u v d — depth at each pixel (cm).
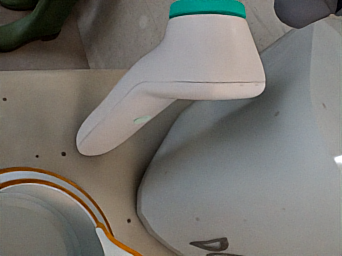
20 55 106.3
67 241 18.9
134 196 23.8
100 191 22.5
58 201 17.8
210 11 12.5
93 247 17.0
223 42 12.2
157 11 88.7
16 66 103.7
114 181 23.5
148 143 26.7
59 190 14.1
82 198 14.9
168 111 29.6
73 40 122.7
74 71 26.0
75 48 121.6
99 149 21.4
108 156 24.1
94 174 22.8
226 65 12.1
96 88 26.2
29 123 21.6
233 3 12.6
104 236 14.4
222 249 19.3
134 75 15.7
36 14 100.5
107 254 14.5
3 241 16.7
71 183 15.4
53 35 113.9
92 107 25.2
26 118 21.6
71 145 22.8
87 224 17.1
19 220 17.9
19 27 102.5
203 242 19.6
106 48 111.1
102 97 26.2
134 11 96.9
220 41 12.2
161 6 87.2
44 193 17.5
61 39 119.6
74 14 128.9
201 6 12.4
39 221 18.6
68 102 24.2
